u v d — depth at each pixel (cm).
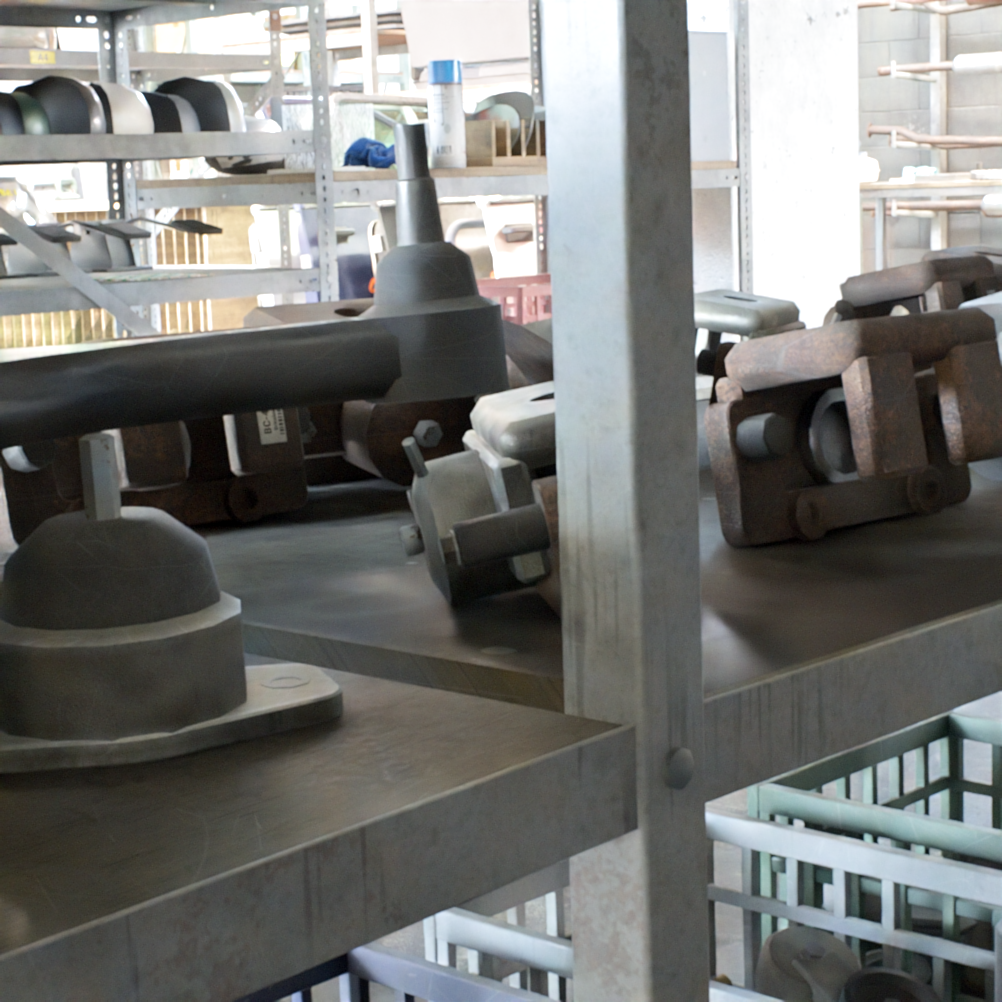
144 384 72.6
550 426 86.0
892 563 97.4
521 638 83.7
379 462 126.3
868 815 165.5
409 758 67.9
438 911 63.8
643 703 70.0
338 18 1045.6
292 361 73.6
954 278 164.5
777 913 162.5
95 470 71.1
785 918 162.0
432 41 994.5
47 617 69.1
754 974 151.3
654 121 68.1
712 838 165.8
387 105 837.7
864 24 1253.3
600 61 67.4
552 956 138.8
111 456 71.3
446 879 64.0
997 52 1196.9
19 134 355.5
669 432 69.8
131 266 398.7
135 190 411.9
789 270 489.7
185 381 73.0
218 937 57.6
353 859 61.1
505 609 90.0
